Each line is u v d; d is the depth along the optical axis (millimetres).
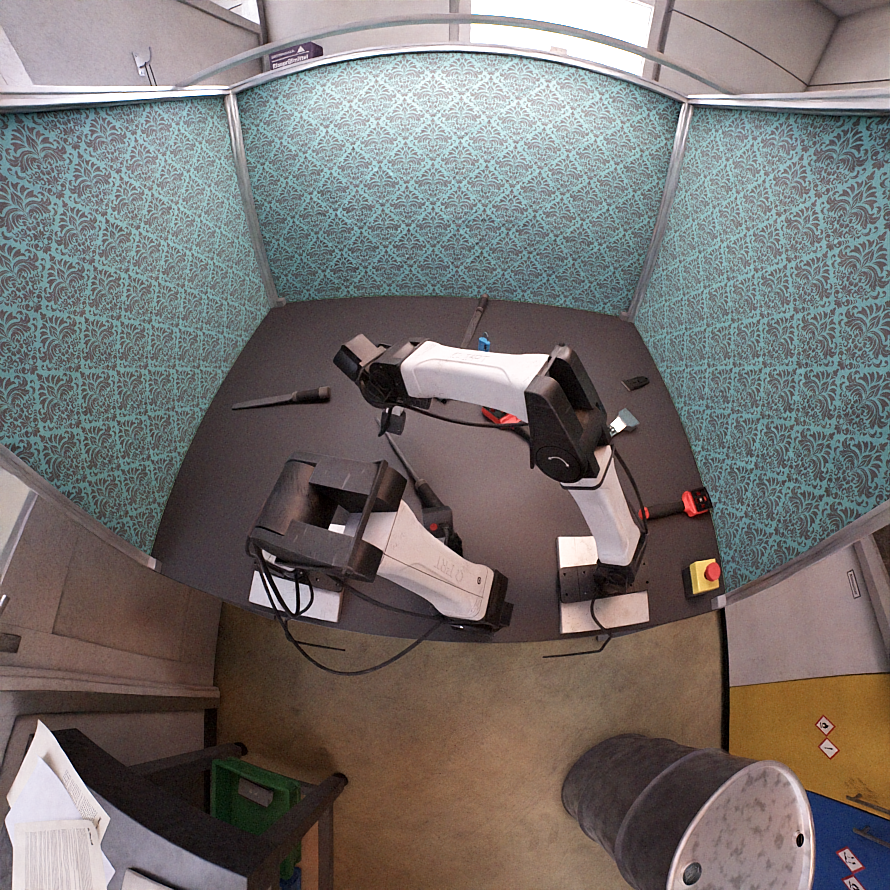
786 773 210
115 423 473
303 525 245
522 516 674
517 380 338
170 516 639
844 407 250
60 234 210
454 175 771
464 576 334
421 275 1076
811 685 400
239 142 573
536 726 930
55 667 269
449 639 534
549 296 1103
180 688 697
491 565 616
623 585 467
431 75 484
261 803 497
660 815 294
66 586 387
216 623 1087
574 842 539
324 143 657
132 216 364
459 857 538
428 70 470
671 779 383
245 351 989
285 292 1120
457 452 762
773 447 448
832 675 343
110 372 440
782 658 576
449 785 778
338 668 1071
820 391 307
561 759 823
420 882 451
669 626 1119
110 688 393
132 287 448
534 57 397
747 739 543
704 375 706
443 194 827
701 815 221
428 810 697
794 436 383
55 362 280
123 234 361
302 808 452
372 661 1099
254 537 244
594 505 406
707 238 575
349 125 615
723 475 623
